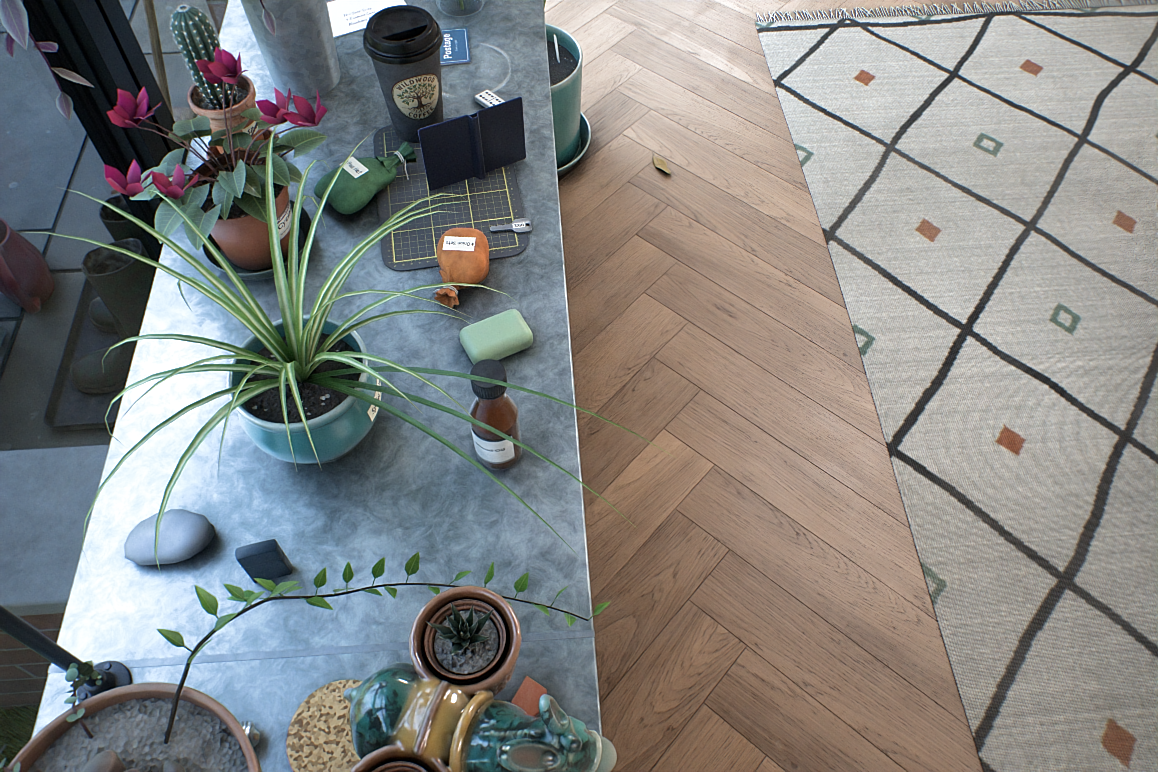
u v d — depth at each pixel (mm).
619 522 1853
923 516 1849
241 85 1127
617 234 2320
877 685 1659
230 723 563
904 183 2410
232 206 1020
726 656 1692
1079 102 2596
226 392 796
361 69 1300
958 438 1955
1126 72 2673
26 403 2036
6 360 2112
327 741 763
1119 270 2227
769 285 2216
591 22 2849
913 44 2760
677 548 1819
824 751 1594
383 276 1072
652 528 1844
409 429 948
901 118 2562
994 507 1859
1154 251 2262
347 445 873
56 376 2040
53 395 2018
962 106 2590
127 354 1995
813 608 1744
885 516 1855
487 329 991
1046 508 1857
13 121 2599
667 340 2121
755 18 2853
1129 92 2619
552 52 2352
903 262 2249
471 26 1357
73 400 2032
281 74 1231
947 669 1675
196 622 830
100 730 571
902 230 2311
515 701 782
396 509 895
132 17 2896
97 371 2015
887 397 2017
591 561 1804
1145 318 2140
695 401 2022
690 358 2091
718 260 2265
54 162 2497
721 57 2740
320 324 853
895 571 1786
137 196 983
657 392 2037
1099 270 2228
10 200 2412
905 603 1748
